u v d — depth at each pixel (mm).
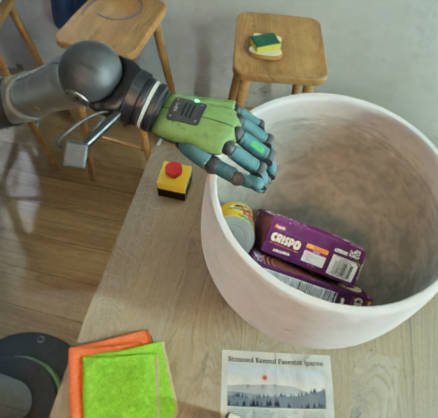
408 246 673
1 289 1583
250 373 711
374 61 1542
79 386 677
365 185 748
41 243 1698
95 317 757
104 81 407
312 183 804
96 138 404
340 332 483
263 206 823
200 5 1513
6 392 1059
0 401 1016
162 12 1314
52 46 1859
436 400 681
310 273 643
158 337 740
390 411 676
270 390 696
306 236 600
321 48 1229
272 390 696
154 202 899
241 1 1460
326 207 814
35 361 1317
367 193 752
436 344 741
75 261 1658
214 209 504
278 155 756
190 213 886
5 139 2004
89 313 761
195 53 1716
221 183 697
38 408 1229
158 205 895
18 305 1551
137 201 900
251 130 436
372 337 527
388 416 671
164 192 890
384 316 445
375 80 1618
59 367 1390
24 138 2010
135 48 1203
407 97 1647
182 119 420
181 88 1910
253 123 440
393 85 1615
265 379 706
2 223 1745
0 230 1726
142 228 862
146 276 803
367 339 532
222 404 682
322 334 497
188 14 1560
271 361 723
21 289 1587
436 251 575
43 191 1841
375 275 726
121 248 836
